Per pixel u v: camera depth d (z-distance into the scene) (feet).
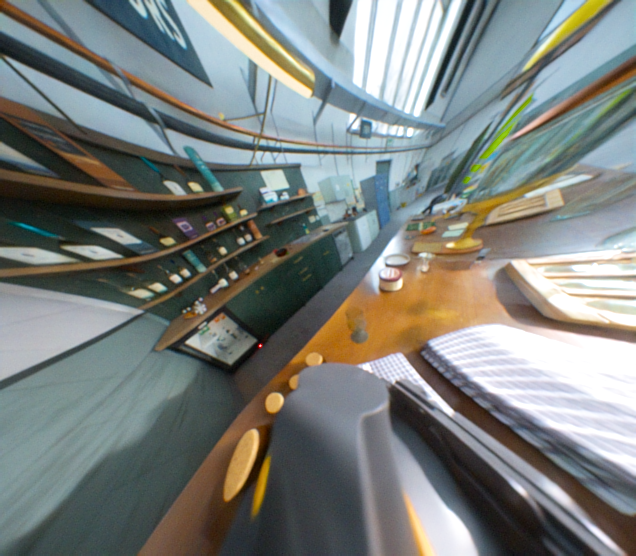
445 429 0.290
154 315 3.887
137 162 3.321
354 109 7.322
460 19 15.573
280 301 5.663
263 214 5.807
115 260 2.919
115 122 3.264
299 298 6.359
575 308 0.973
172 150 3.607
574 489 0.643
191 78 3.880
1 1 2.638
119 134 3.272
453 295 1.330
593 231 1.565
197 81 3.937
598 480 0.623
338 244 7.546
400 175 18.934
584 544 0.239
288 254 5.233
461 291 1.336
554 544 0.240
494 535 0.259
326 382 0.240
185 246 3.586
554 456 0.646
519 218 2.131
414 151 20.309
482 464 0.265
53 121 2.935
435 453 0.297
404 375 0.790
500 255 1.602
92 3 2.849
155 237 3.532
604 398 0.643
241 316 4.538
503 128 6.800
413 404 0.333
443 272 1.669
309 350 1.473
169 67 3.697
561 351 0.736
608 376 0.679
